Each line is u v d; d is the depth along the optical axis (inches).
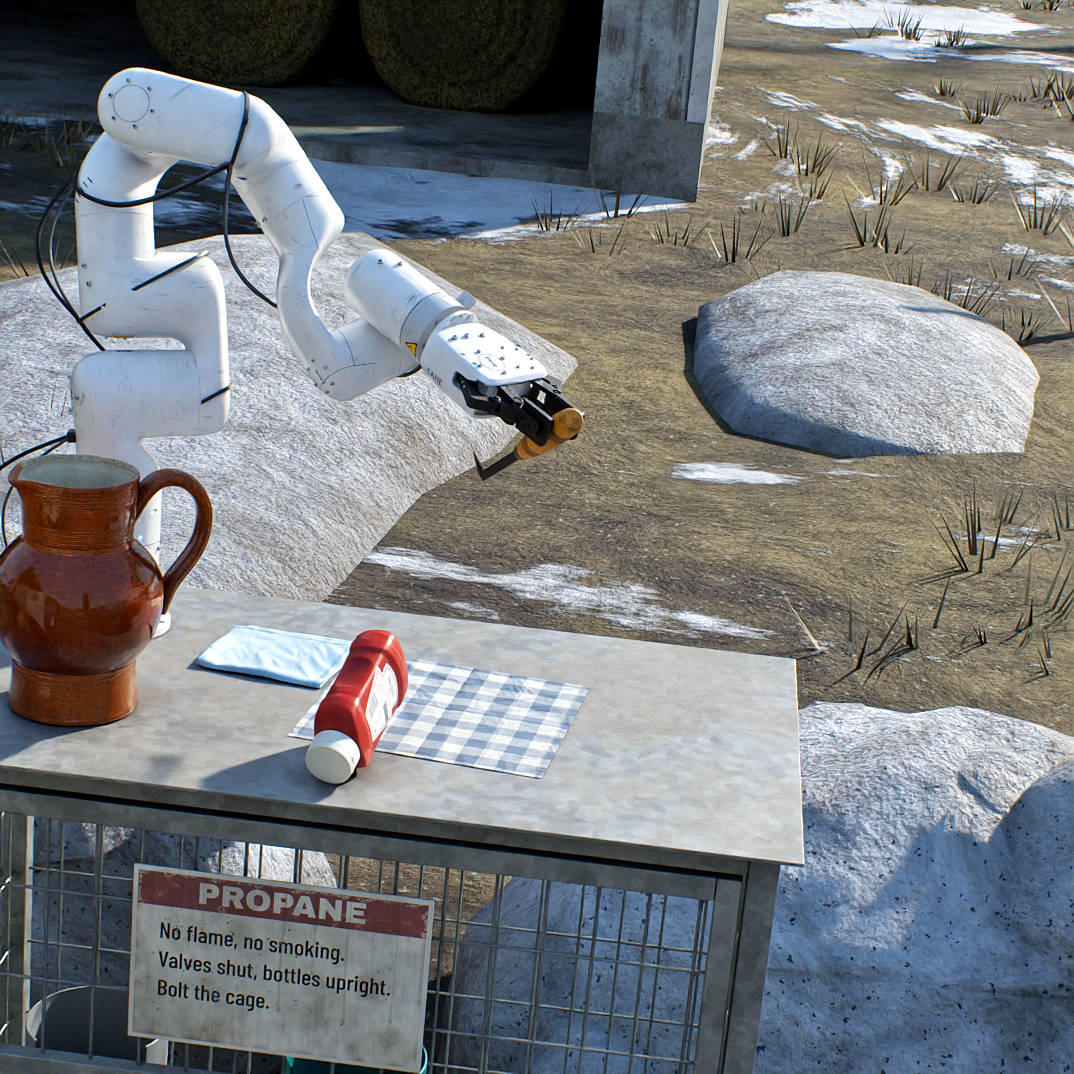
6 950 109.98
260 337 273.76
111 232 96.13
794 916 130.21
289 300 94.70
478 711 94.59
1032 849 132.22
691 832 85.23
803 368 301.31
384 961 87.46
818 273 371.52
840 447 283.64
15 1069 90.48
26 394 247.06
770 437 288.72
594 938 86.92
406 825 85.81
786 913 130.37
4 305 286.41
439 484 259.98
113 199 96.18
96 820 86.94
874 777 136.60
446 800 85.95
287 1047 88.95
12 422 238.70
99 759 86.61
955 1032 127.58
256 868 138.69
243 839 86.61
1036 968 128.81
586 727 94.20
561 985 132.52
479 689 97.06
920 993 127.99
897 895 131.32
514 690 97.32
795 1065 126.88
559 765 90.14
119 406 95.71
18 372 254.51
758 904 85.43
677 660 102.85
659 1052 128.49
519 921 139.97
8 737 87.79
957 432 290.51
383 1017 88.17
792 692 100.31
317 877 147.54
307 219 95.45
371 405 262.82
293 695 94.59
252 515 224.96
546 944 134.74
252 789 85.28
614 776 89.60
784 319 323.20
